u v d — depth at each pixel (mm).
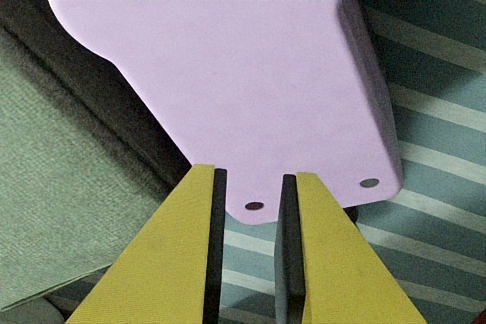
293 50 212
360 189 273
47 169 253
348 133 245
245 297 378
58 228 270
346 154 254
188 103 228
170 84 220
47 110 239
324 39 209
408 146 318
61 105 240
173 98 225
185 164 275
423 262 360
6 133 244
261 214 282
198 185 138
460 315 383
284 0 196
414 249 355
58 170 253
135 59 210
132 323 104
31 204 263
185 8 196
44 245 276
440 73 295
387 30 284
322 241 125
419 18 281
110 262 283
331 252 123
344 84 225
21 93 236
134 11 196
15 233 272
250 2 196
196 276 114
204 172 142
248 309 384
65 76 239
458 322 387
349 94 229
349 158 256
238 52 211
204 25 202
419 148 318
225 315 387
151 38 204
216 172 143
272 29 204
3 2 229
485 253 356
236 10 198
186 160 277
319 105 232
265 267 364
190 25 201
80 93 242
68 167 252
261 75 219
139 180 258
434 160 322
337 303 112
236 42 208
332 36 208
